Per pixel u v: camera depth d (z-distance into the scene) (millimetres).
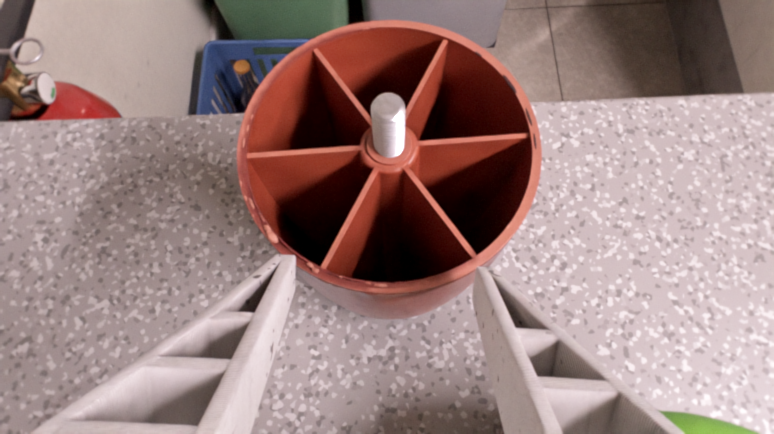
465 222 203
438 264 168
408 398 235
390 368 240
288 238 177
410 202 156
